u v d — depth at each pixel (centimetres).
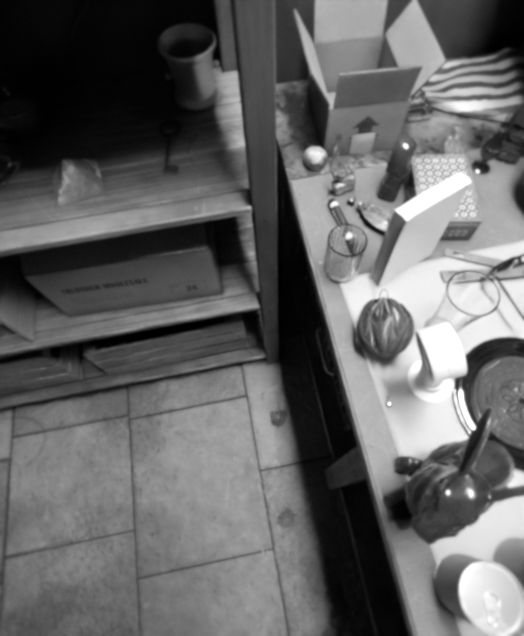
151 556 134.0
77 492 142.3
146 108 86.1
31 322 109.7
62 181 74.3
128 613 127.8
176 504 140.1
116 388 157.1
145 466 145.3
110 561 133.6
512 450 63.4
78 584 131.2
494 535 58.9
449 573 52.7
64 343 109.8
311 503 139.5
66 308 107.4
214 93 85.6
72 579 131.8
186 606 128.3
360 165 87.7
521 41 103.3
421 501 45.5
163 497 141.1
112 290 103.0
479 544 58.5
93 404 154.7
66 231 73.5
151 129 83.6
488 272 75.1
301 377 157.5
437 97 92.2
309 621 126.2
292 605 127.9
